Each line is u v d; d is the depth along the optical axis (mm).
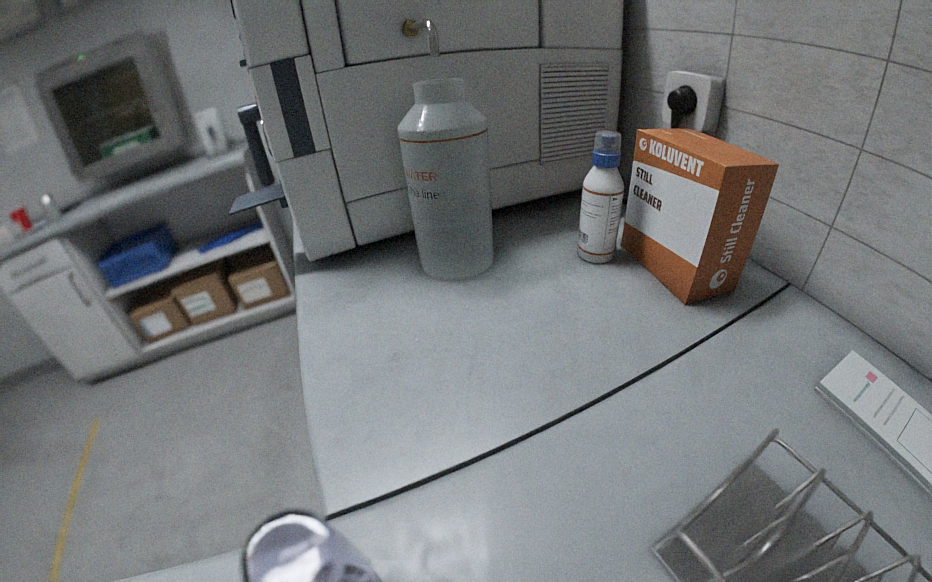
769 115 369
